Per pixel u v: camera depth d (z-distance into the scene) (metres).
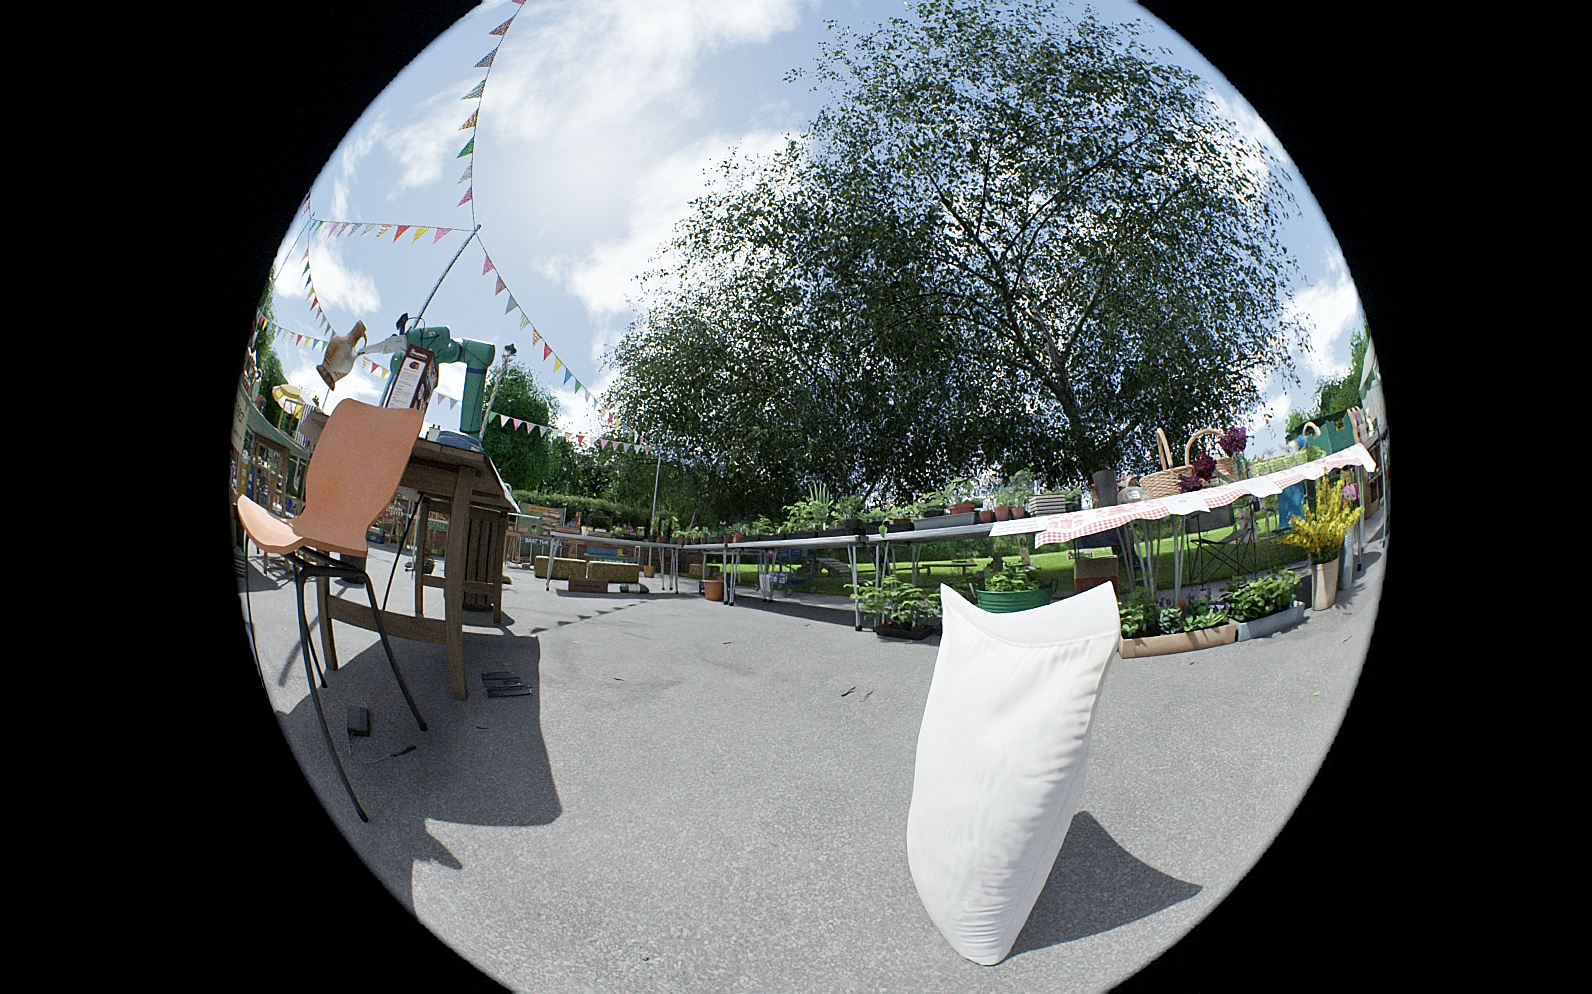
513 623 1.404
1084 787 0.333
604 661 1.181
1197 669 0.512
